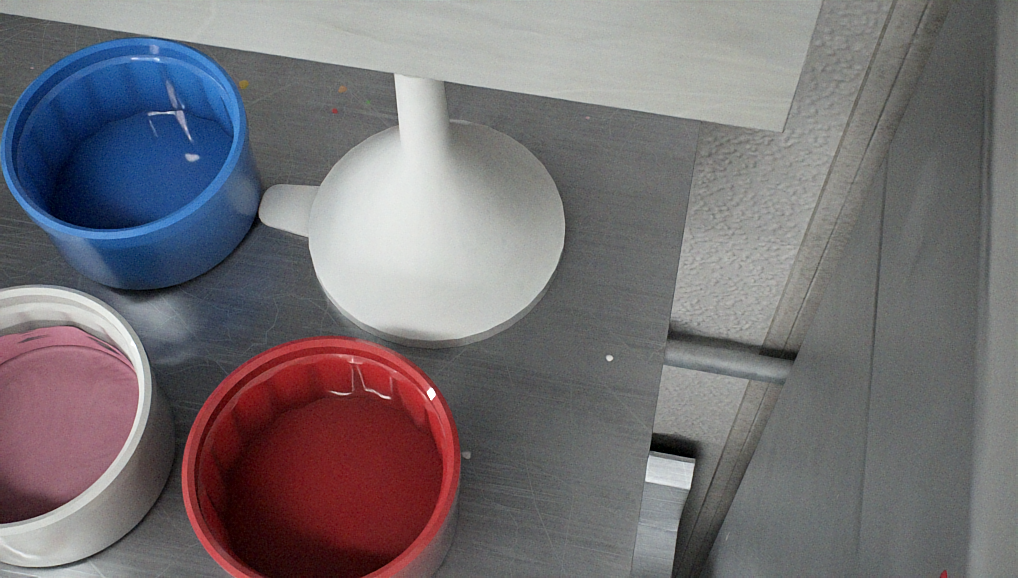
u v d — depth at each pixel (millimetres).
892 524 418
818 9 122
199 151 520
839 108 614
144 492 444
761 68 131
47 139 500
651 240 505
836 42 573
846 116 618
